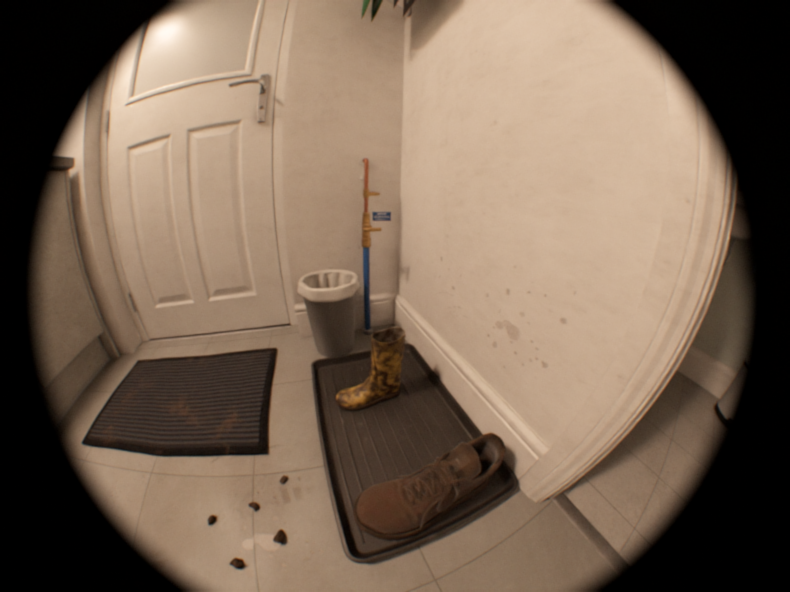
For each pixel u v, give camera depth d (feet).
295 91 1.723
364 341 2.853
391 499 0.908
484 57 0.943
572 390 0.855
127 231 1.662
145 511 0.490
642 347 0.509
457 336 1.867
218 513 0.753
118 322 1.704
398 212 2.735
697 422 0.802
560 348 0.940
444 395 1.952
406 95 2.048
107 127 0.946
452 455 1.004
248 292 2.730
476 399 1.574
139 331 2.130
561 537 0.633
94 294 1.411
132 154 1.348
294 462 1.278
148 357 1.935
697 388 1.174
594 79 0.454
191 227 2.095
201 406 1.528
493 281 1.396
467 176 1.463
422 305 2.455
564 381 0.906
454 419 1.722
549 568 0.474
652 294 0.472
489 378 1.496
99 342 1.477
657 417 1.158
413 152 2.159
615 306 0.655
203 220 2.141
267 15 1.243
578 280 0.825
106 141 1.031
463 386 1.740
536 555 0.583
